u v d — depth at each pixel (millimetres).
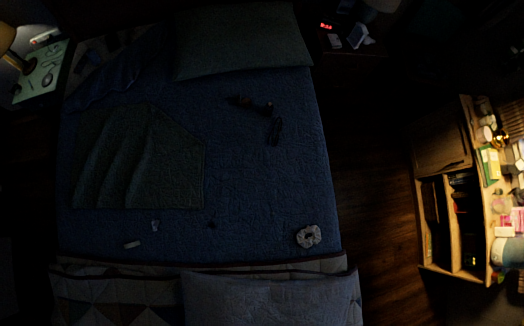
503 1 713
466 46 1212
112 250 818
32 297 1115
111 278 727
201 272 814
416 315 1451
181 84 1007
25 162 1360
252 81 1046
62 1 716
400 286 1498
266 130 1000
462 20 1105
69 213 821
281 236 913
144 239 847
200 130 971
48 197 1342
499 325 878
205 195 916
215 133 976
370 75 1860
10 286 1028
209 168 941
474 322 1127
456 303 1383
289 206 943
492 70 1045
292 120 1024
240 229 902
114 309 705
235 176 945
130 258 821
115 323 689
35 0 660
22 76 928
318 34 1143
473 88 1248
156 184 896
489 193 961
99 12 901
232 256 877
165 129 946
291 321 661
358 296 830
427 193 1508
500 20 822
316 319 671
